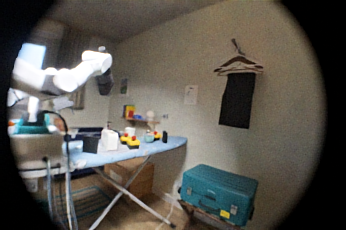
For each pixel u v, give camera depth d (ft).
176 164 5.667
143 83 7.264
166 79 6.277
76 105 7.460
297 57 3.320
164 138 4.011
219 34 4.813
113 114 8.964
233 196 2.791
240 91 3.979
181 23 5.921
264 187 3.677
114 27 7.269
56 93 1.329
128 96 8.035
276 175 3.518
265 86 3.857
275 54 3.694
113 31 7.701
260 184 3.755
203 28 5.230
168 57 6.279
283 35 3.536
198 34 5.360
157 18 6.279
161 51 6.581
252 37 4.107
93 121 8.698
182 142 4.398
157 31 6.849
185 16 5.804
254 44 4.070
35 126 1.622
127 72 8.252
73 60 6.986
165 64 6.369
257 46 4.014
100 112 9.010
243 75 3.945
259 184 3.772
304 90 3.217
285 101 3.515
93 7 5.589
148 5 5.421
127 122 7.948
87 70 1.810
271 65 3.764
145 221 4.470
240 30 4.347
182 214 5.021
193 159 5.200
